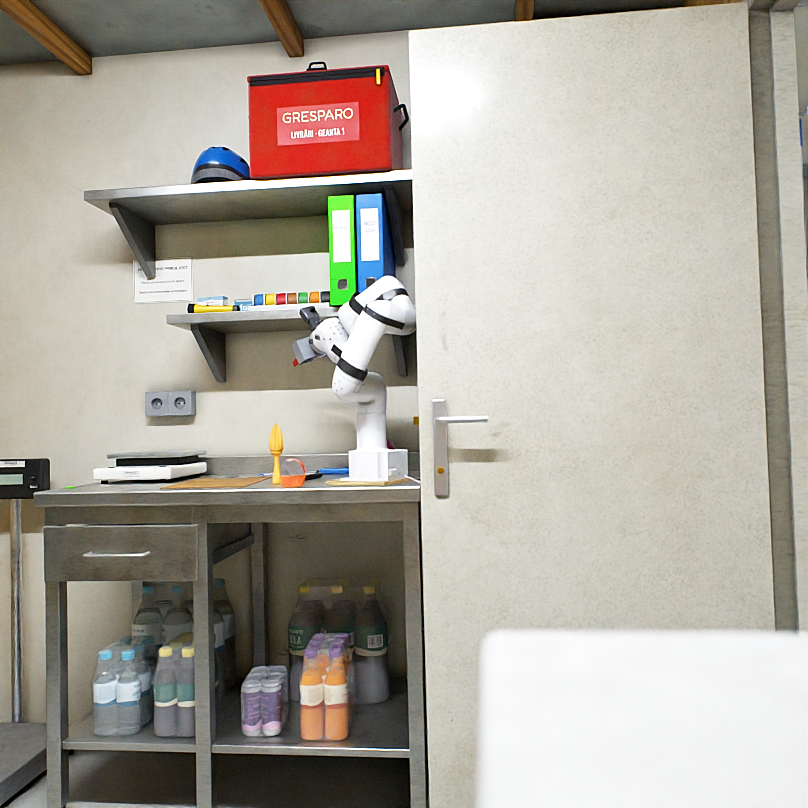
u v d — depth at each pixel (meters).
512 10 2.304
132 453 2.209
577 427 1.717
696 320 1.695
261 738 1.906
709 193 1.701
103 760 2.245
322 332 1.980
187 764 2.203
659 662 0.494
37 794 2.045
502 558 1.727
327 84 2.092
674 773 0.341
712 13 1.713
